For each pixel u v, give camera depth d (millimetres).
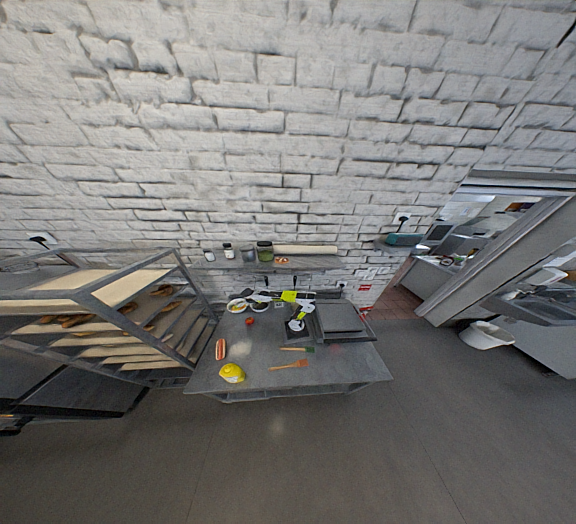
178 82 432
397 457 876
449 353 1489
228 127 508
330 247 780
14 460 832
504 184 849
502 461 873
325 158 587
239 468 826
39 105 453
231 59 415
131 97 451
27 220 681
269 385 633
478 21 397
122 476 794
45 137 499
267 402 1096
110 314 411
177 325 817
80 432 935
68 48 389
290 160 581
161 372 1012
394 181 659
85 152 532
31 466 815
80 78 423
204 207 682
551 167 659
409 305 2161
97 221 702
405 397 1145
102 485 768
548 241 1026
